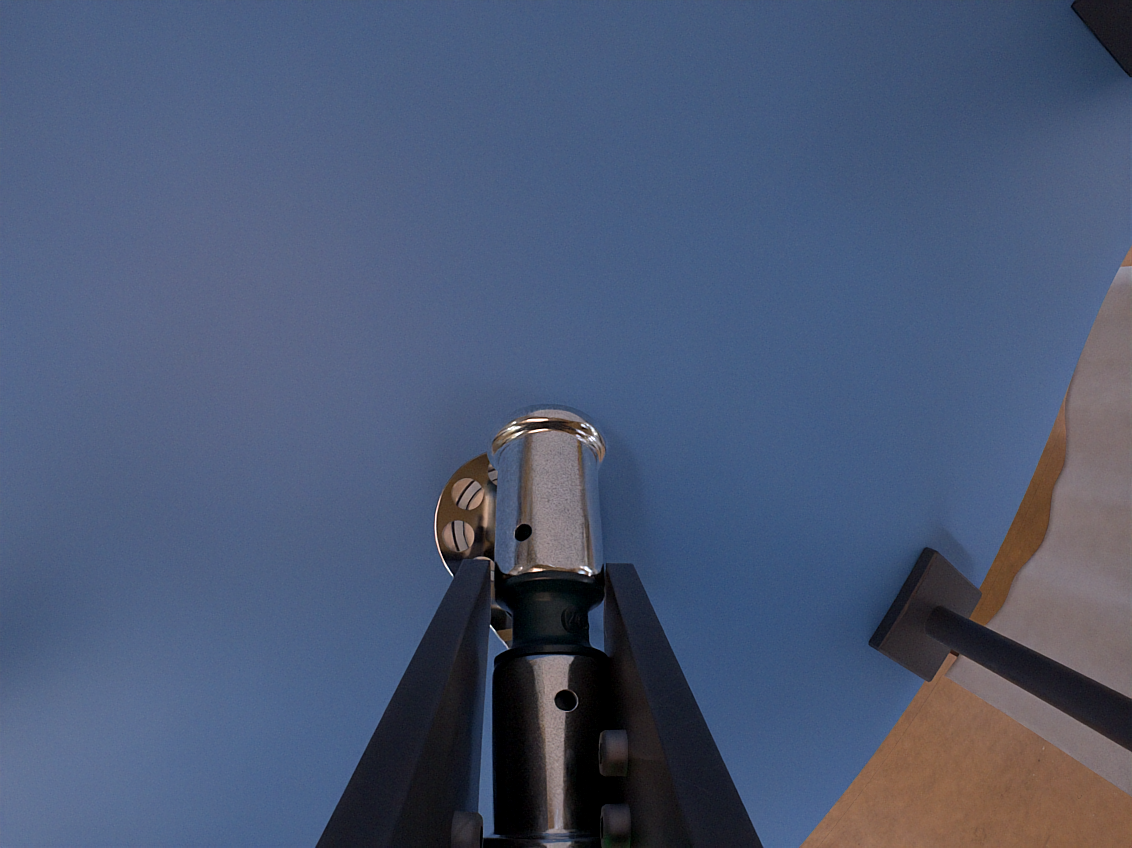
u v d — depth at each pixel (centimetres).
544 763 6.9
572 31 22.3
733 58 23.7
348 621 22.3
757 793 26.7
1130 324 86.5
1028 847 132.9
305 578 21.9
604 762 6.0
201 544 20.9
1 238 18.4
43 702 19.8
